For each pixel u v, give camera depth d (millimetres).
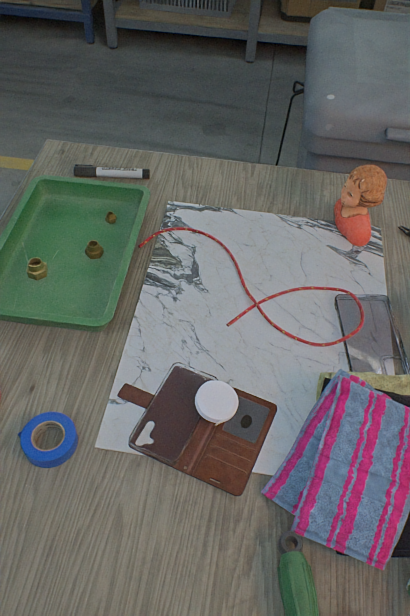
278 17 2923
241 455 620
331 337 740
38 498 589
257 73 2881
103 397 672
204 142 2448
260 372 699
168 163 992
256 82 2818
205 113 2607
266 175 977
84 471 610
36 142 2406
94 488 598
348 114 1001
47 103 2620
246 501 594
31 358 706
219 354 716
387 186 968
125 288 790
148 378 688
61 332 735
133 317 756
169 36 3135
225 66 2921
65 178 897
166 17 2877
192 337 732
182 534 569
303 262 832
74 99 2652
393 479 562
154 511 583
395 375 677
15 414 653
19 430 640
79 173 947
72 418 652
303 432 617
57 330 737
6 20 3204
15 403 663
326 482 567
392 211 923
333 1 2761
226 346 724
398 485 558
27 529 567
